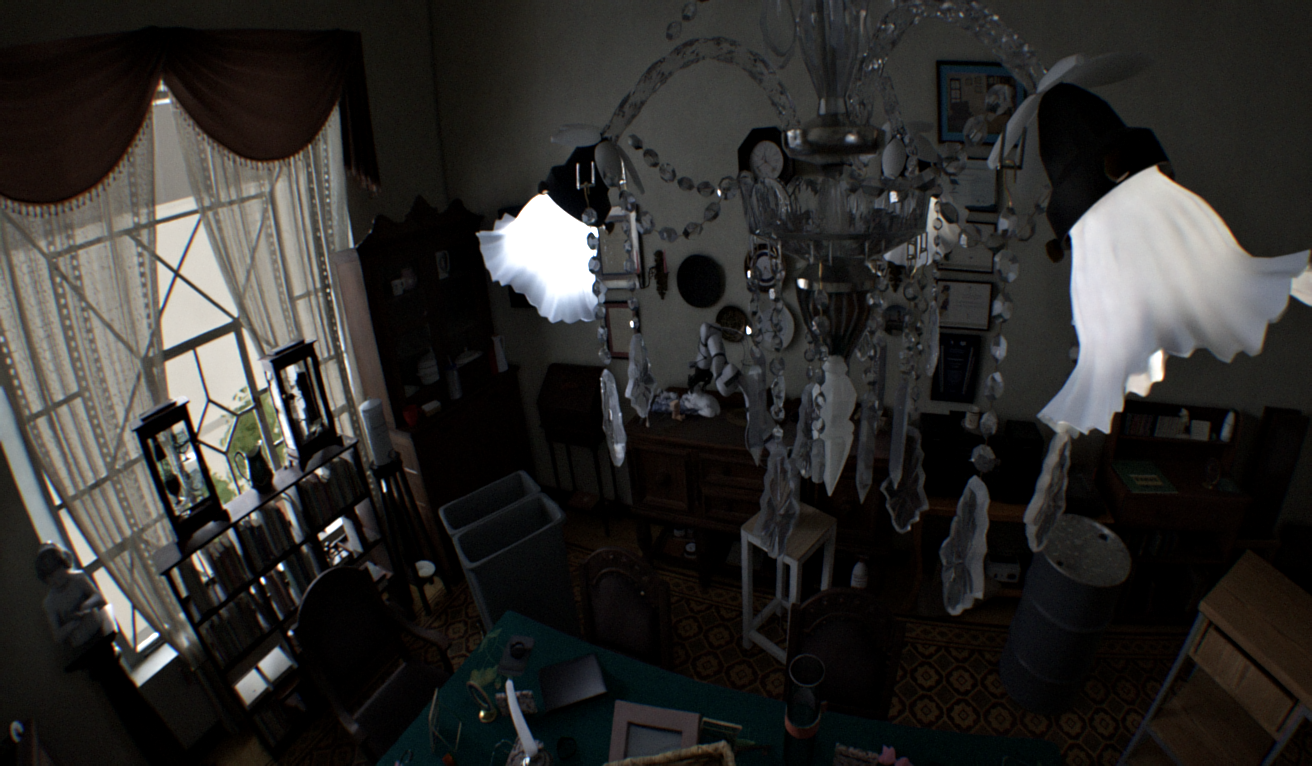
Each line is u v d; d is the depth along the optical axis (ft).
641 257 9.547
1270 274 0.299
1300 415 4.452
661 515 9.262
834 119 1.149
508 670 5.048
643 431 8.897
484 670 5.039
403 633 8.611
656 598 5.536
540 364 11.524
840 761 3.723
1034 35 5.555
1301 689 1.923
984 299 7.183
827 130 1.113
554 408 10.581
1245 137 4.277
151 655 4.985
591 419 10.232
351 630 5.460
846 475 7.462
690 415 9.301
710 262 8.931
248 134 5.831
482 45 9.395
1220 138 4.532
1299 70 3.352
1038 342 7.005
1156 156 0.452
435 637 5.820
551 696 4.575
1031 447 6.565
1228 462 5.492
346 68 7.400
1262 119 4.013
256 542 5.843
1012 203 6.556
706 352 7.588
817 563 9.373
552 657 5.226
